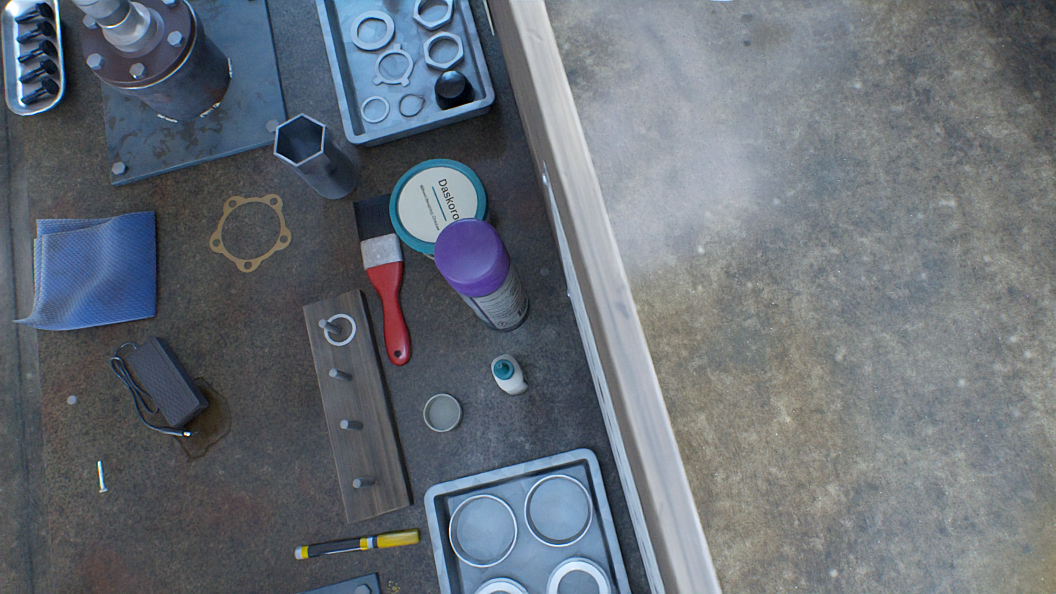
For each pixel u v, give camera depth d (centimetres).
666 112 184.6
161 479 82.2
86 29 84.1
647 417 26.0
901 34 185.0
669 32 190.3
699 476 161.6
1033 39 181.8
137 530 81.0
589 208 28.2
